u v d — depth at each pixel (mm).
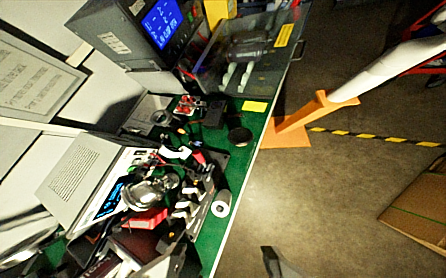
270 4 596
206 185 282
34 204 351
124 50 275
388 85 916
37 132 287
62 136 355
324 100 423
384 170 756
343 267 666
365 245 671
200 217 260
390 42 1026
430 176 663
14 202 315
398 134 798
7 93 236
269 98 320
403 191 699
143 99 491
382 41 1050
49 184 238
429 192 615
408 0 1115
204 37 372
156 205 313
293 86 1145
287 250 756
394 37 1032
